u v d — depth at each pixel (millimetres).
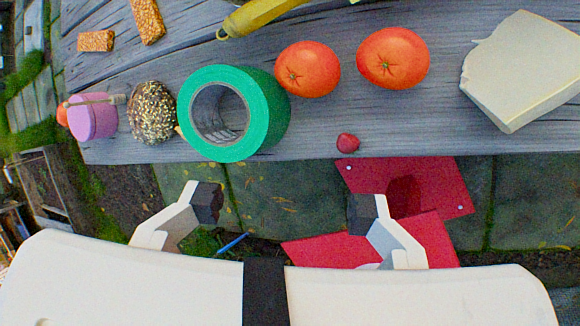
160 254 83
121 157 477
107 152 491
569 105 200
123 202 2011
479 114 241
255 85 265
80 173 2119
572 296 921
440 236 461
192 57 344
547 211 906
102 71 431
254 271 80
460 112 248
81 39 410
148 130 366
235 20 237
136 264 78
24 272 65
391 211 809
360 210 116
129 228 2123
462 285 79
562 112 206
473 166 987
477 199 1017
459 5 213
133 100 361
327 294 76
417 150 277
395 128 278
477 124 244
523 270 82
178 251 107
